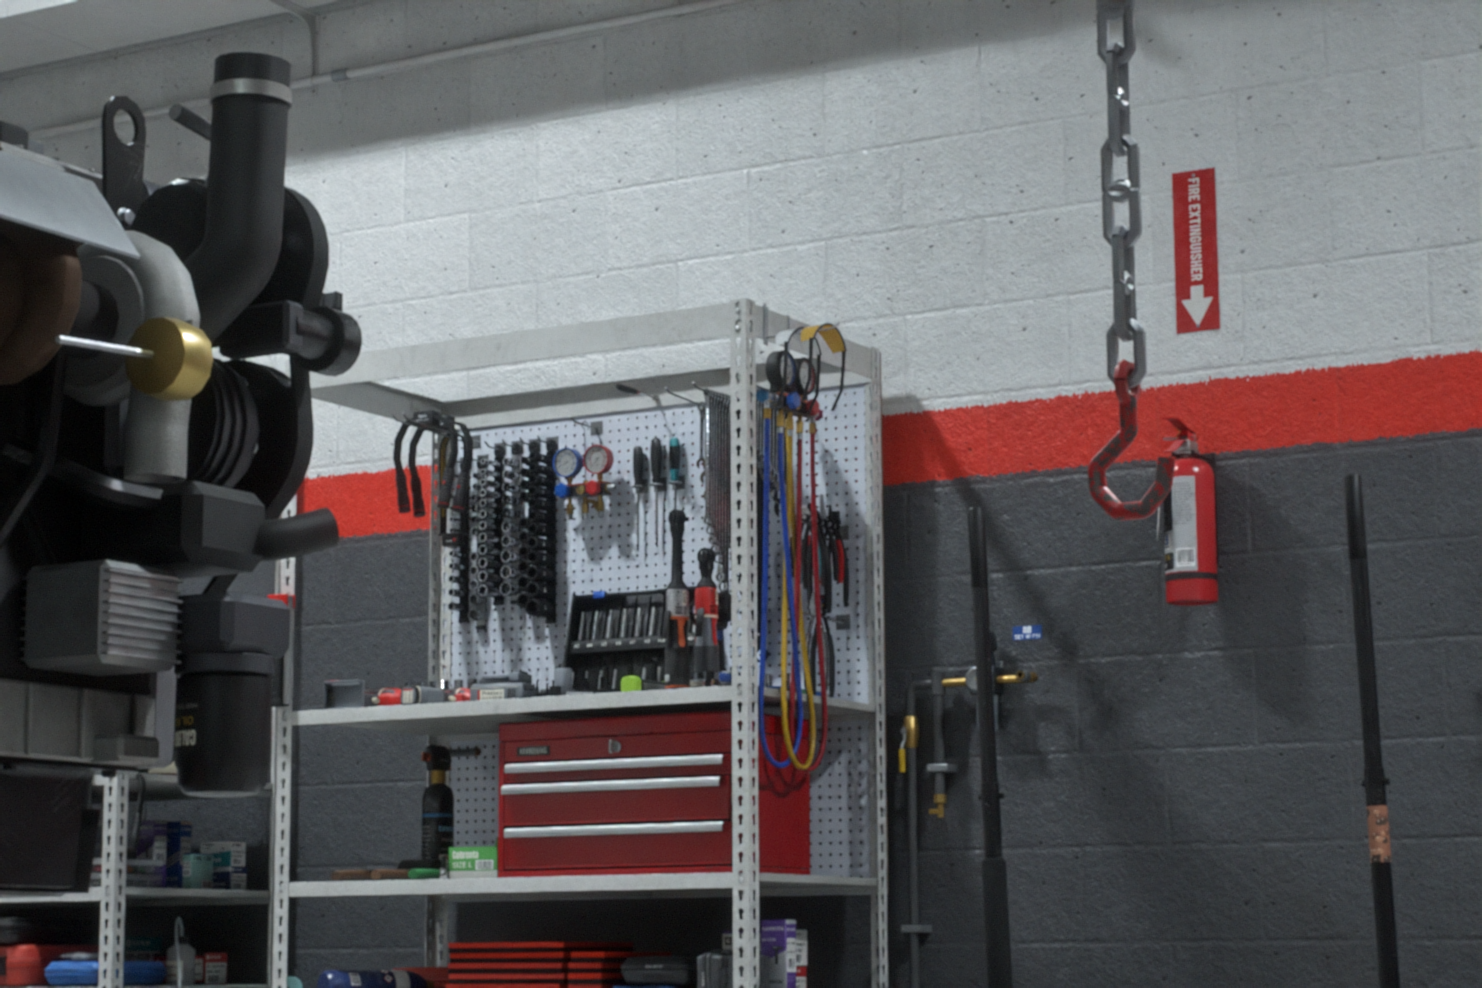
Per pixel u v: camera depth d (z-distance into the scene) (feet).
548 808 20.312
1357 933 19.505
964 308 21.640
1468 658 19.389
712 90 23.031
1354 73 20.365
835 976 21.405
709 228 22.864
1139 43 21.226
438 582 23.394
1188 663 20.371
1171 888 20.203
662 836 19.865
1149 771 20.404
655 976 19.822
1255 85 20.725
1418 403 19.804
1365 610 16.432
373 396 22.838
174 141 25.807
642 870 19.903
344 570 24.195
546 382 23.438
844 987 21.355
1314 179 20.404
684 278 22.916
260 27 25.489
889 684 21.517
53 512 7.840
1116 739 20.561
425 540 23.821
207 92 25.693
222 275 7.567
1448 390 19.712
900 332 21.882
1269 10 20.751
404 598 23.846
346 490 24.301
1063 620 20.891
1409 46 20.191
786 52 22.734
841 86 22.441
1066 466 21.047
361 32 24.909
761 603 21.820
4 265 7.004
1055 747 20.785
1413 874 19.372
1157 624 20.527
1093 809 20.574
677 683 20.086
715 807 19.644
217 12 25.097
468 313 23.924
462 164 24.169
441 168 24.273
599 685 22.207
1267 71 20.694
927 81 22.067
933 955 21.034
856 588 21.513
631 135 23.359
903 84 22.168
